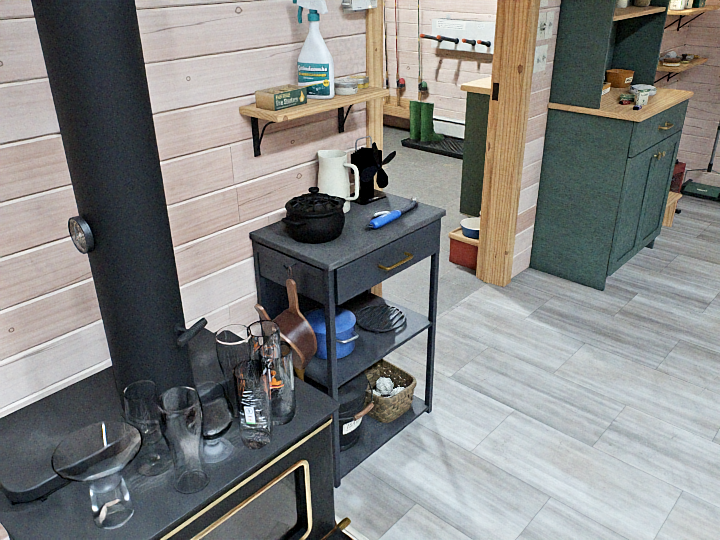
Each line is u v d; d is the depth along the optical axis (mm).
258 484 1309
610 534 1896
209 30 1605
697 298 3168
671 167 3431
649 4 3269
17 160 1354
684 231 3919
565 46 2947
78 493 1199
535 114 3033
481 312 3065
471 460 2177
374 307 2312
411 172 5013
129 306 1180
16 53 1292
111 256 1134
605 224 3109
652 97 3171
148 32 1487
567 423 2342
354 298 2361
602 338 2851
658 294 3208
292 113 1673
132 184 1091
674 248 3698
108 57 997
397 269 1940
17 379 1496
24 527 1129
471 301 3162
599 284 3240
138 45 1044
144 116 1078
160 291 1198
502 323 2973
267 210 1930
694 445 2232
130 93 1041
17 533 1117
